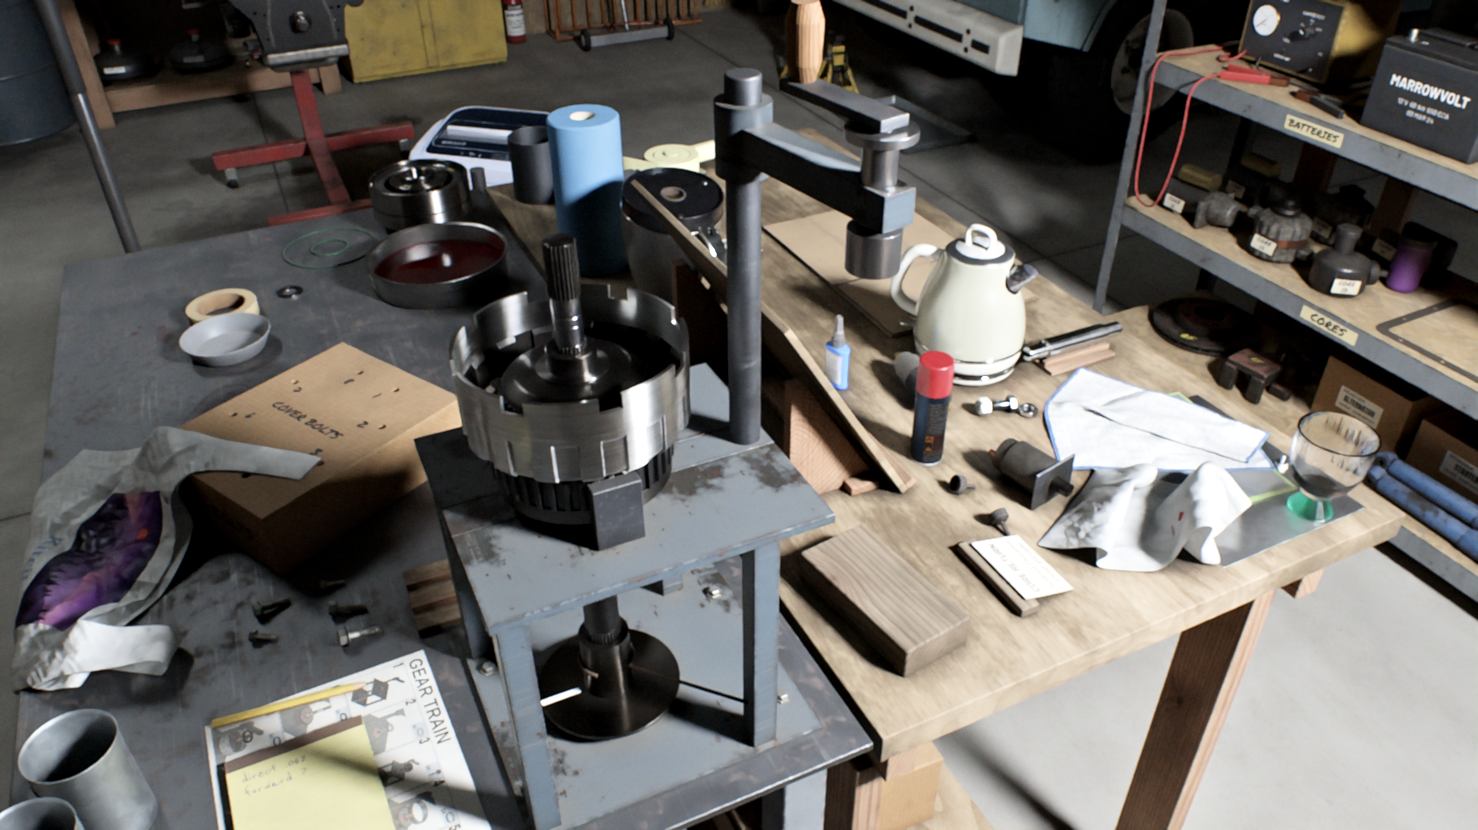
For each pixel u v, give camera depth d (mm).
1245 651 1408
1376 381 2557
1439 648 2232
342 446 1261
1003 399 1487
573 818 937
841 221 1957
